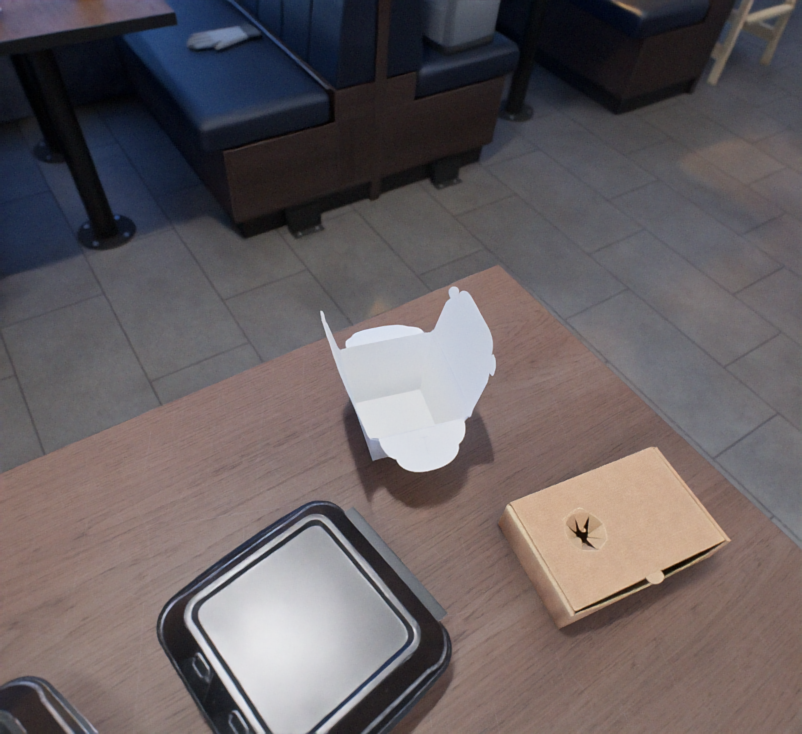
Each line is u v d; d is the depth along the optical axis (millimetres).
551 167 2532
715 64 3038
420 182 2403
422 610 591
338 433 777
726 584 690
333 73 1863
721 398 1833
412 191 2363
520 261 2154
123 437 752
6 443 1574
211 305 1921
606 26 2656
